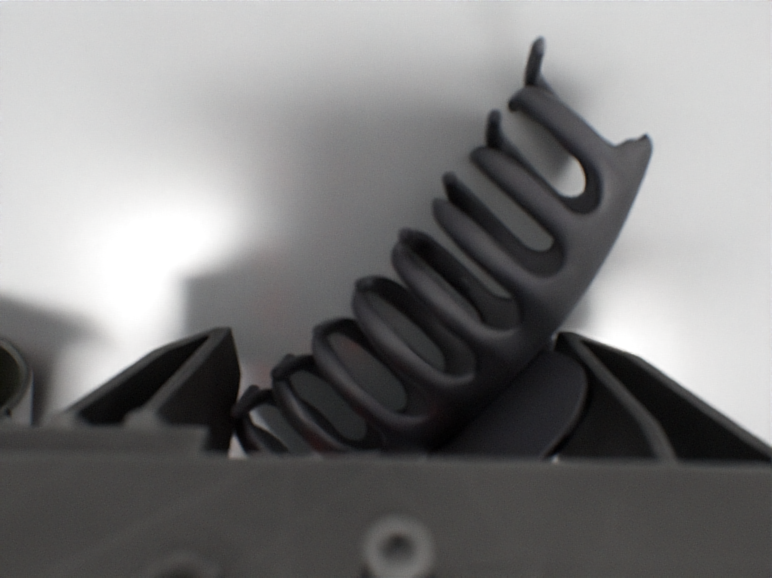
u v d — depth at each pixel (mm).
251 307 129
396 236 123
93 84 113
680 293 128
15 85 113
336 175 119
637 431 77
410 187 120
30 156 118
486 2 108
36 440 51
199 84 113
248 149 117
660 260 125
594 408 92
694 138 116
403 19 109
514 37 110
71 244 124
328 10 108
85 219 122
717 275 126
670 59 111
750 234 123
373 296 128
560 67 112
